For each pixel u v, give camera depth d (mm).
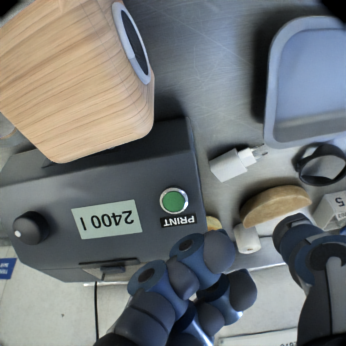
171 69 204
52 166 231
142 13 163
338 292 54
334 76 205
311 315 55
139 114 134
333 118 244
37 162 243
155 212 222
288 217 105
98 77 111
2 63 98
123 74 116
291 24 146
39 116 127
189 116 248
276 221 472
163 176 209
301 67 199
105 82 113
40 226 224
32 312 555
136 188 215
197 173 206
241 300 103
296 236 90
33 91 114
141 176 211
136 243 236
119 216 225
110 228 231
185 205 207
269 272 510
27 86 111
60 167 226
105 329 499
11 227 245
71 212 230
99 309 534
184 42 184
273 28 174
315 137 240
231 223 467
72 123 133
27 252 255
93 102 123
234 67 204
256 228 494
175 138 217
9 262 679
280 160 313
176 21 170
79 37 94
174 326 100
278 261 489
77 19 88
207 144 283
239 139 278
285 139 248
